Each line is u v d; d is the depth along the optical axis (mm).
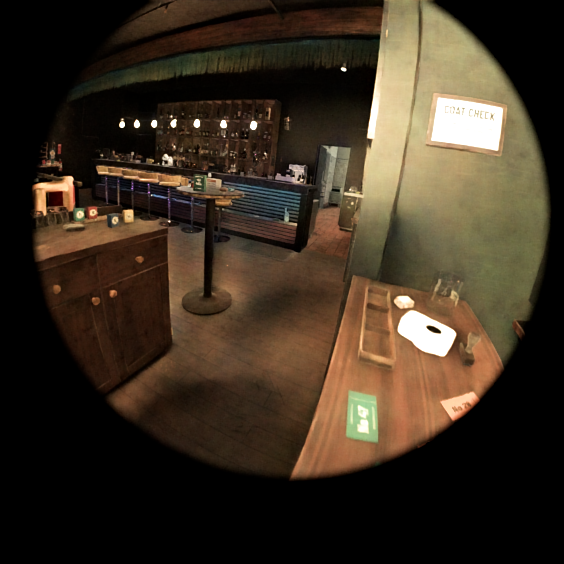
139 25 3261
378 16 2578
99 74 4600
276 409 1161
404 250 815
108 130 7184
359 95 5399
